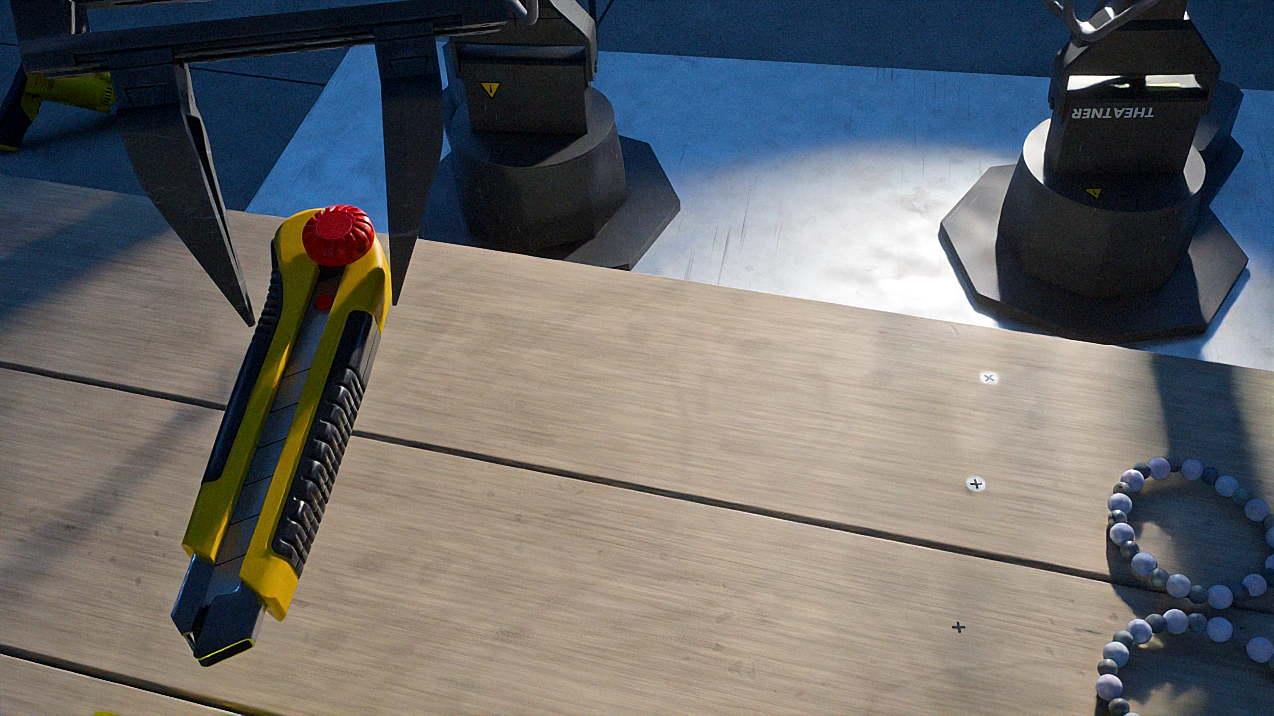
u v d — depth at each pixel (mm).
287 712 503
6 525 577
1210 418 598
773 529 560
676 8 2625
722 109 1100
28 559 563
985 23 2536
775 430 602
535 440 603
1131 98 839
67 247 724
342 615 535
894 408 610
